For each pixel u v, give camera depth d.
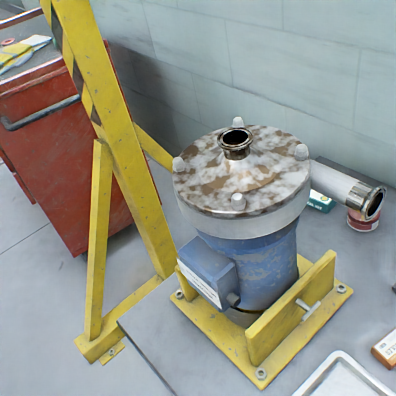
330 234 0.868
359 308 0.732
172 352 0.733
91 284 1.261
